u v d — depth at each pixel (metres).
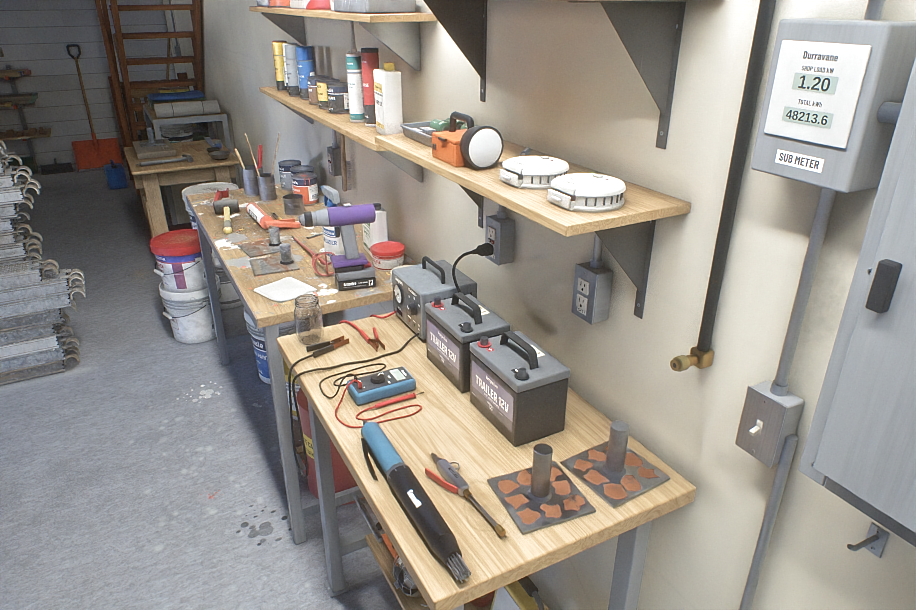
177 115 4.849
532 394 1.321
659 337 1.288
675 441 1.308
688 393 1.248
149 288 4.317
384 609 2.065
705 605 1.328
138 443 2.829
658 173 1.202
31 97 6.824
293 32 2.882
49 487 2.578
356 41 2.390
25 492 2.552
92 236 5.245
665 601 1.442
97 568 2.214
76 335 3.725
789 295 1.011
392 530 1.152
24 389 3.217
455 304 1.625
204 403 3.105
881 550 0.959
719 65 1.039
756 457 1.073
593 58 1.293
